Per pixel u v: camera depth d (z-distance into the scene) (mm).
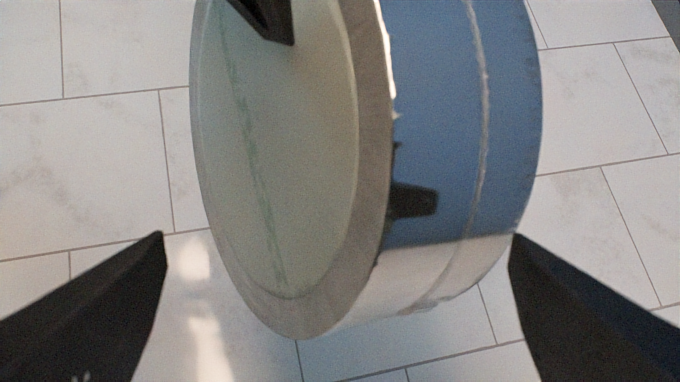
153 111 422
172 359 353
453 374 374
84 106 416
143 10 459
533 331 113
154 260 119
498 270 410
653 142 480
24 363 78
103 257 372
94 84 424
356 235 130
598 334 90
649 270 428
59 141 401
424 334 383
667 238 442
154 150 409
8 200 379
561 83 492
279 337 368
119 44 442
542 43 508
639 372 81
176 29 456
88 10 451
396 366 371
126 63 436
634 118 487
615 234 437
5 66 420
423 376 371
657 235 442
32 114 407
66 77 423
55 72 424
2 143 395
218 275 379
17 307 352
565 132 470
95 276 102
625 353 84
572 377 99
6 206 377
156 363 350
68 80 423
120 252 112
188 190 400
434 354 378
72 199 385
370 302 138
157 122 419
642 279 424
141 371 347
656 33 534
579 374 97
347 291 136
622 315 90
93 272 103
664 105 499
